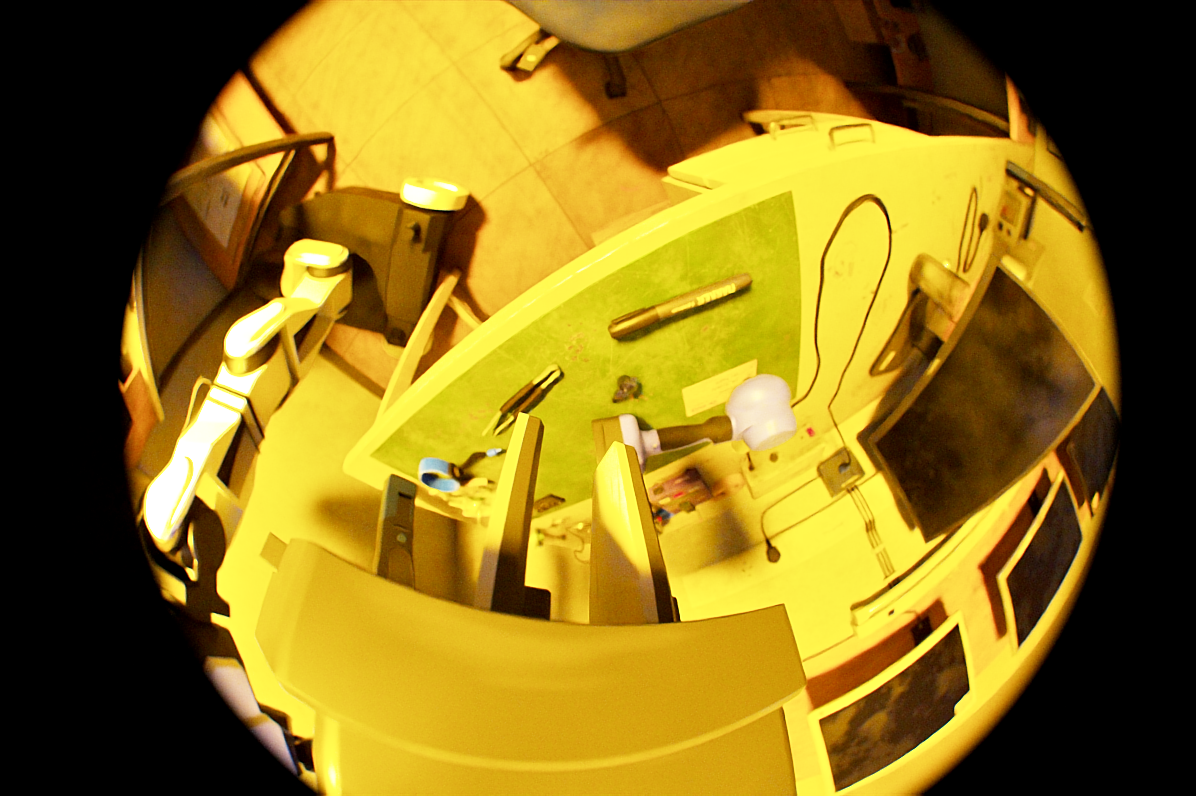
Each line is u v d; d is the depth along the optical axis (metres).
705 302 0.236
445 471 0.325
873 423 0.606
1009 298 0.126
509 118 0.524
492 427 0.309
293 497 0.475
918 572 0.317
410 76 0.297
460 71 0.354
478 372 0.249
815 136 0.268
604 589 0.066
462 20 0.208
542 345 0.247
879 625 0.303
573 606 0.720
